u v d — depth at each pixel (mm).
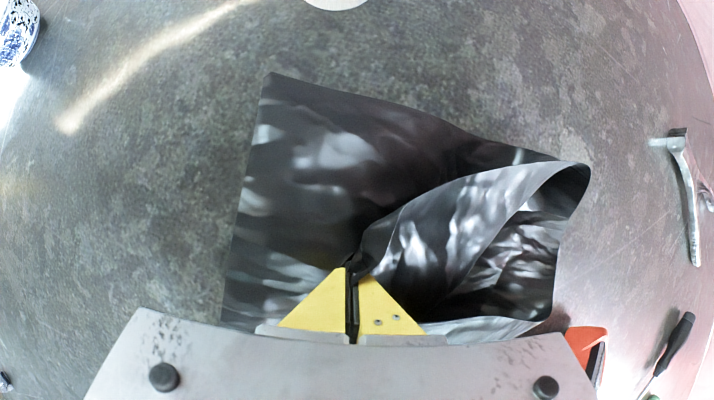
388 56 157
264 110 107
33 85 128
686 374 249
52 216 137
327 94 115
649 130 184
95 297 143
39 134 132
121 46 139
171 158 147
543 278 165
